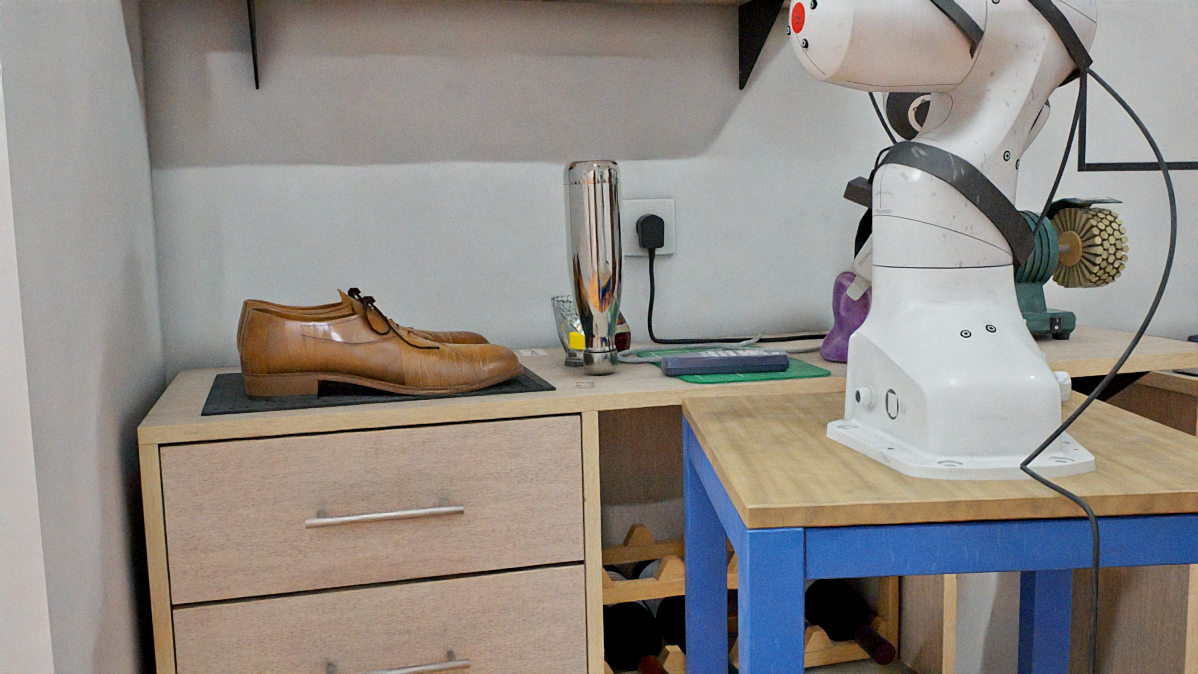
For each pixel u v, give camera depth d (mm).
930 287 836
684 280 1634
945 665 1356
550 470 1193
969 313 823
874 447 818
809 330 1697
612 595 1337
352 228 1498
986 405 769
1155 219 1845
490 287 1558
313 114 1469
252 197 1460
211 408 1147
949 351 798
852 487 741
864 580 1543
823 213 1681
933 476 758
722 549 1069
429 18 1495
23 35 791
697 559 1069
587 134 1571
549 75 1547
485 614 1191
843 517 707
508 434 1176
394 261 1518
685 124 1608
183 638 1110
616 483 1630
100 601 952
